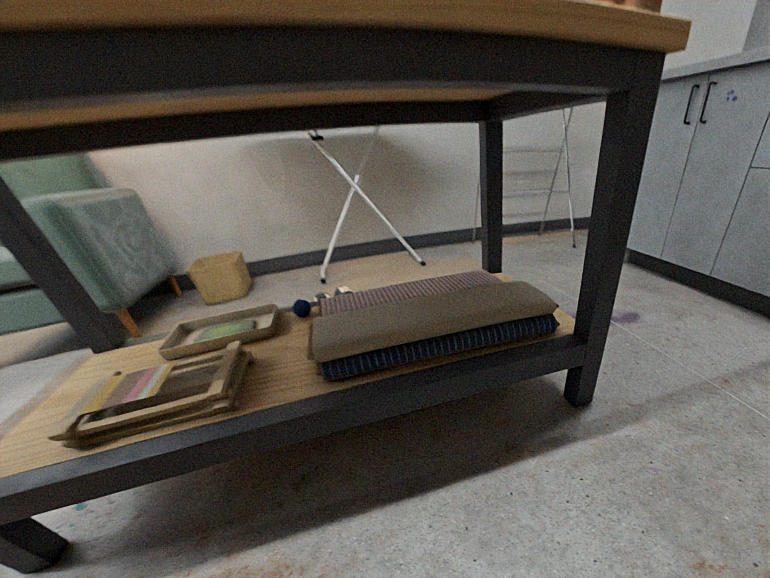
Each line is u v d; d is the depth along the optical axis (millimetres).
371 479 733
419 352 700
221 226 1868
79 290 800
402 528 636
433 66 376
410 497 693
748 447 754
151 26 278
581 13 377
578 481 706
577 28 385
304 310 945
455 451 791
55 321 1238
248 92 354
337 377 670
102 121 629
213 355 709
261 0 283
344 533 630
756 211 1191
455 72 387
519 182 2369
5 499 474
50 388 1116
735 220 1273
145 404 613
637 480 699
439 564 577
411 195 2168
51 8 239
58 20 245
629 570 550
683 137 1363
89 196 1238
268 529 639
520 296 775
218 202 1795
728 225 1307
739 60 1064
